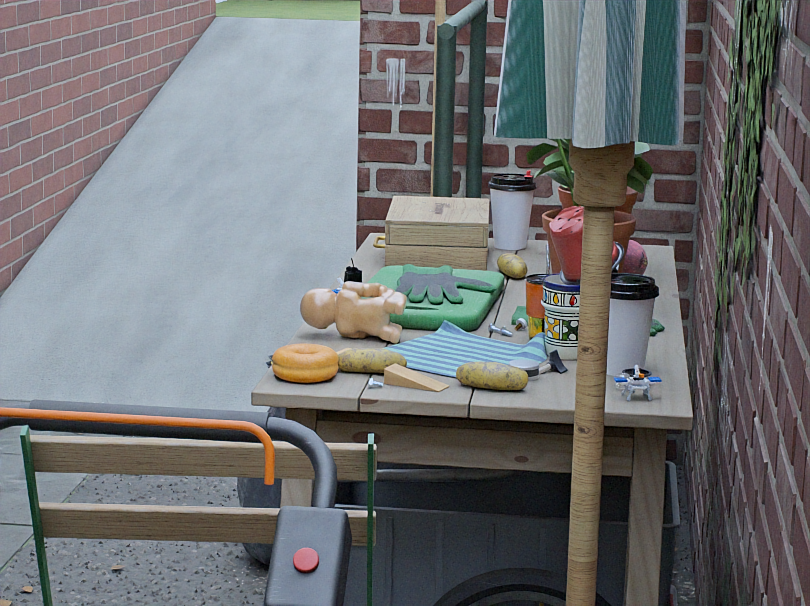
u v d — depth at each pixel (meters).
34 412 1.733
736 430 2.863
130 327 5.558
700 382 4.008
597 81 1.956
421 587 3.013
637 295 2.597
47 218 6.207
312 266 5.970
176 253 6.070
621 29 1.973
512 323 2.931
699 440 3.945
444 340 2.820
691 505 4.127
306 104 7.450
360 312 2.788
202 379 5.245
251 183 6.648
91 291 5.797
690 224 4.552
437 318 2.872
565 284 2.766
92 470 2.060
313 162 6.842
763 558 2.285
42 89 6.086
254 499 3.865
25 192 5.962
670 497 3.106
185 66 7.916
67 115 6.375
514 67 2.012
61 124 6.312
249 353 5.395
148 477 4.518
